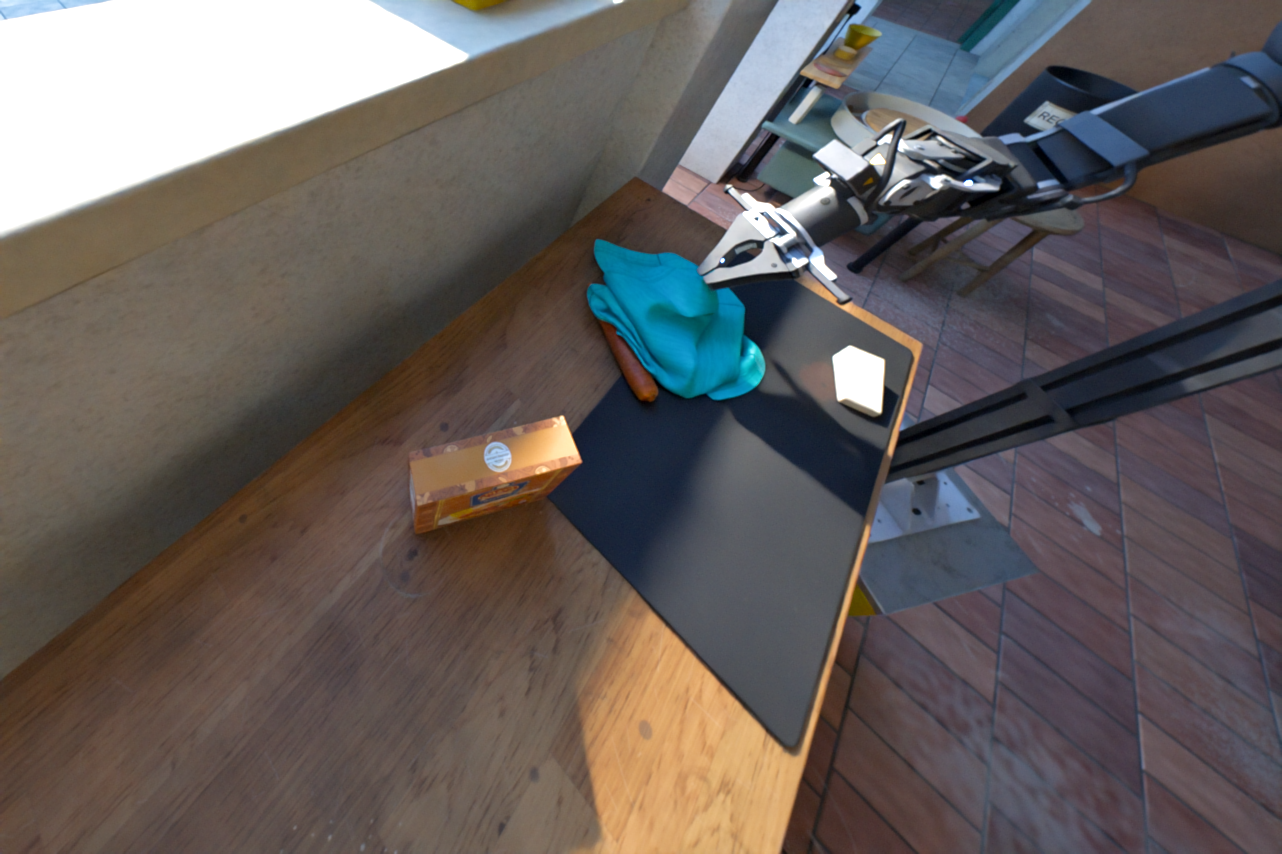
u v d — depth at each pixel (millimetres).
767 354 574
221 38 349
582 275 640
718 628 383
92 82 293
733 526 437
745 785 327
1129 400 500
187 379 400
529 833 303
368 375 696
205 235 320
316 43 358
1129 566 1167
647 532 427
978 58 3551
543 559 408
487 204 629
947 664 998
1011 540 742
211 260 338
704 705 353
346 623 366
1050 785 888
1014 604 1087
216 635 355
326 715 331
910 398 1441
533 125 583
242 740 319
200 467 506
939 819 843
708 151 2064
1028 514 1232
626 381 531
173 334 356
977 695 969
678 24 661
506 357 542
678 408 514
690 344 526
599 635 376
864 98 1800
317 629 362
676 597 395
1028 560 724
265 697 334
